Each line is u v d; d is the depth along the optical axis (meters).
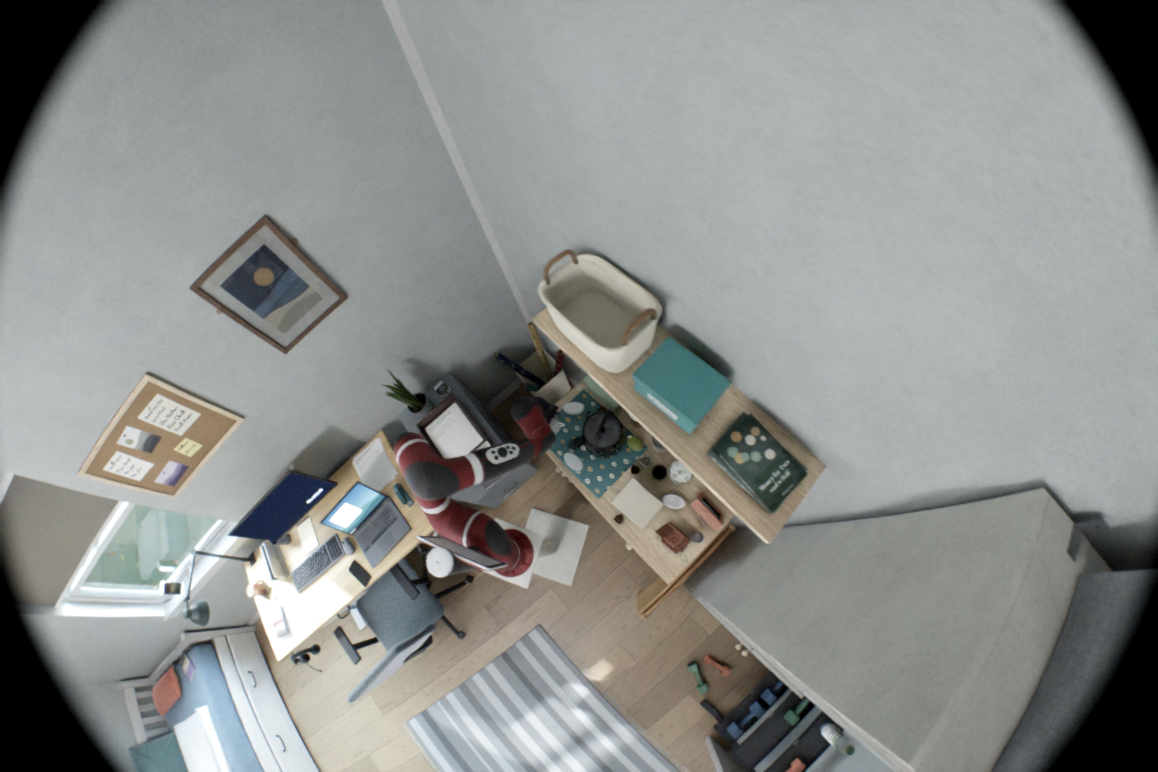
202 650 1.402
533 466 2.199
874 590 0.446
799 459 0.721
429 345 1.724
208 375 0.927
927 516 0.454
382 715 1.629
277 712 1.517
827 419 0.608
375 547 1.481
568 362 2.225
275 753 1.246
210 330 0.858
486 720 1.601
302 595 1.398
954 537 0.357
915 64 0.171
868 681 0.302
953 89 0.160
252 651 1.740
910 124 0.212
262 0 0.426
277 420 1.281
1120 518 0.156
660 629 1.773
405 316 1.496
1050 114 0.108
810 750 0.858
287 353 1.152
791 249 0.439
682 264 0.672
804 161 0.332
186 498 1.061
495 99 0.719
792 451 0.732
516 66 0.573
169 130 0.465
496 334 2.056
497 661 1.777
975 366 0.292
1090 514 0.195
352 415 1.619
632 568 1.962
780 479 0.664
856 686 0.312
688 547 1.205
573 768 1.419
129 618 0.968
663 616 1.806
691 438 0.784
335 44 0.628
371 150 0.925
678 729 1.473
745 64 0.295
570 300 0.993
